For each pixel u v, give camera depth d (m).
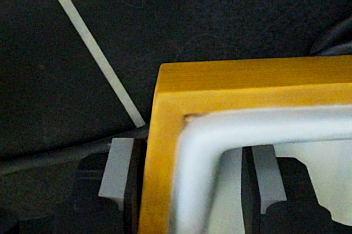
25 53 0.309
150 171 0.191
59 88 0.318
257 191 0.178
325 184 0.225
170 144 0.188
